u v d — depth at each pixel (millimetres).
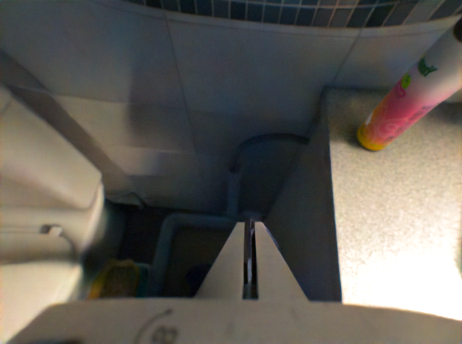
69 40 451
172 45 430
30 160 590
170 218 1122
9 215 830
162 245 1088
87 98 575
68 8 407
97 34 431
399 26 382
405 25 382
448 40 274
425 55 294
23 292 710
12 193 692
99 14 403
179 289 1085
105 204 959
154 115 605
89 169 797
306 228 498
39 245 756
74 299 904
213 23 387
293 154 710
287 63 439
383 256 347
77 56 476
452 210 379
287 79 470
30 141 586
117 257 1185
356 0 352
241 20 381
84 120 653
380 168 403
